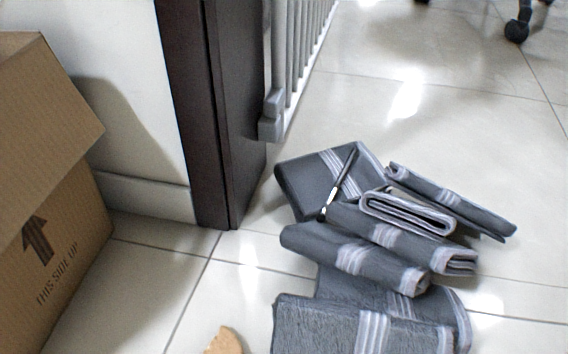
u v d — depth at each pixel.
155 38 0.397
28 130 0.342
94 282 0.494
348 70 0.966
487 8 1.391
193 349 0.433
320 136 0.751
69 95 0.391
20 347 0.382
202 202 0.530
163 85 0.432
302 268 0.518
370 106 0.839
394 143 0.738
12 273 0.367
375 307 0.405
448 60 1.025
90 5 0.387
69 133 0.385
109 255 0.527
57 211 0.430
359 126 0.780
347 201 0.572
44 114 0.360
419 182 0.492
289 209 0.600
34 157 0.344
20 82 0.339
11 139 0.324
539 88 0.930
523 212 0.608
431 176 0.668
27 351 0.393
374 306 0.404
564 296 0.489
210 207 0.533
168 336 0.444
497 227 0.485
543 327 0.456
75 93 0.399
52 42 0.426
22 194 0.327
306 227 0.490
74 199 0.458
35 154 0.346
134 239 0.549
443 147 0.732
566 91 0.929
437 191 0.491
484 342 0.445
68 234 0.454
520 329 0.456
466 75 0.962
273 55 0.550
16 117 0.331
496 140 0.754
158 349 0.432
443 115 0.818
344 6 1.330
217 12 0.363
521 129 0.787
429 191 0.492
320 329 0.367
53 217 0.424
